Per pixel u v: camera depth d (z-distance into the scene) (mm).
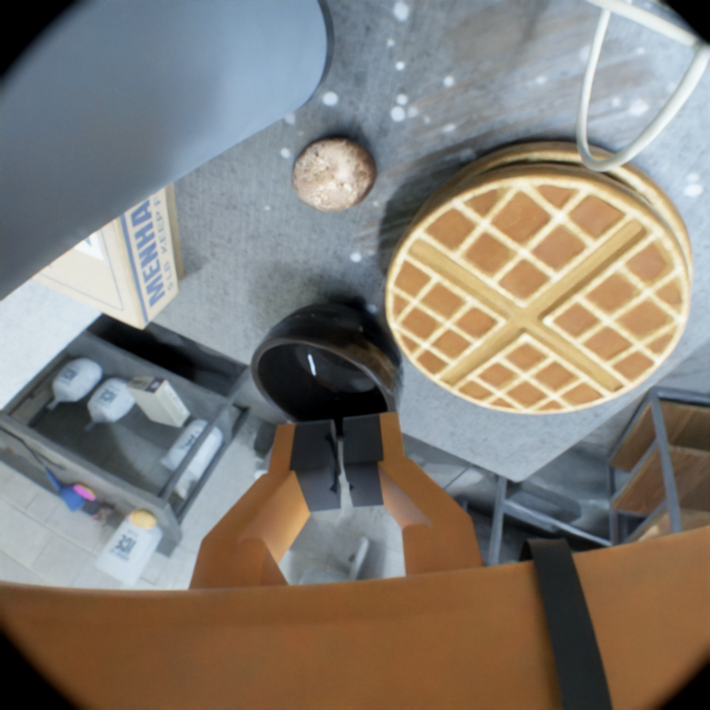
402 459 89
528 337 242
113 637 55
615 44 160
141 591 63
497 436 384
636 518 1915
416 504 79
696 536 58
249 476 2136
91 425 1862
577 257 198
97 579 1637
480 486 2139
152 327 2062
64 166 81
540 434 362
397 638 53
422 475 85
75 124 80
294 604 59
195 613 58
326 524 2086
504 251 211
